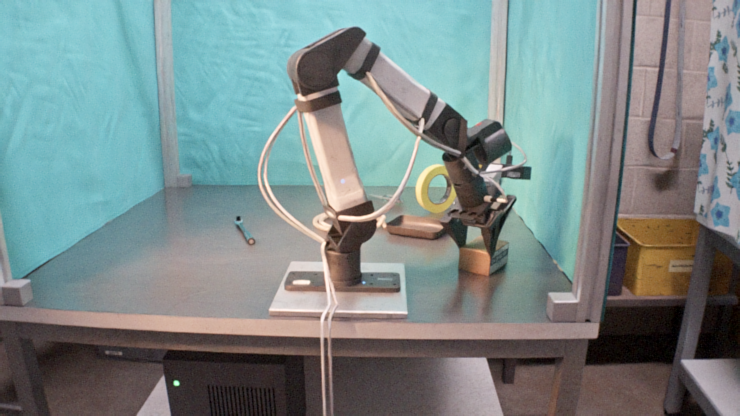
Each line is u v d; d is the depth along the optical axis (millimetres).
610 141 805
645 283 1983
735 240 1463
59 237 1154
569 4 1035
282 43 1678
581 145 991
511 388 2074
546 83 1207
